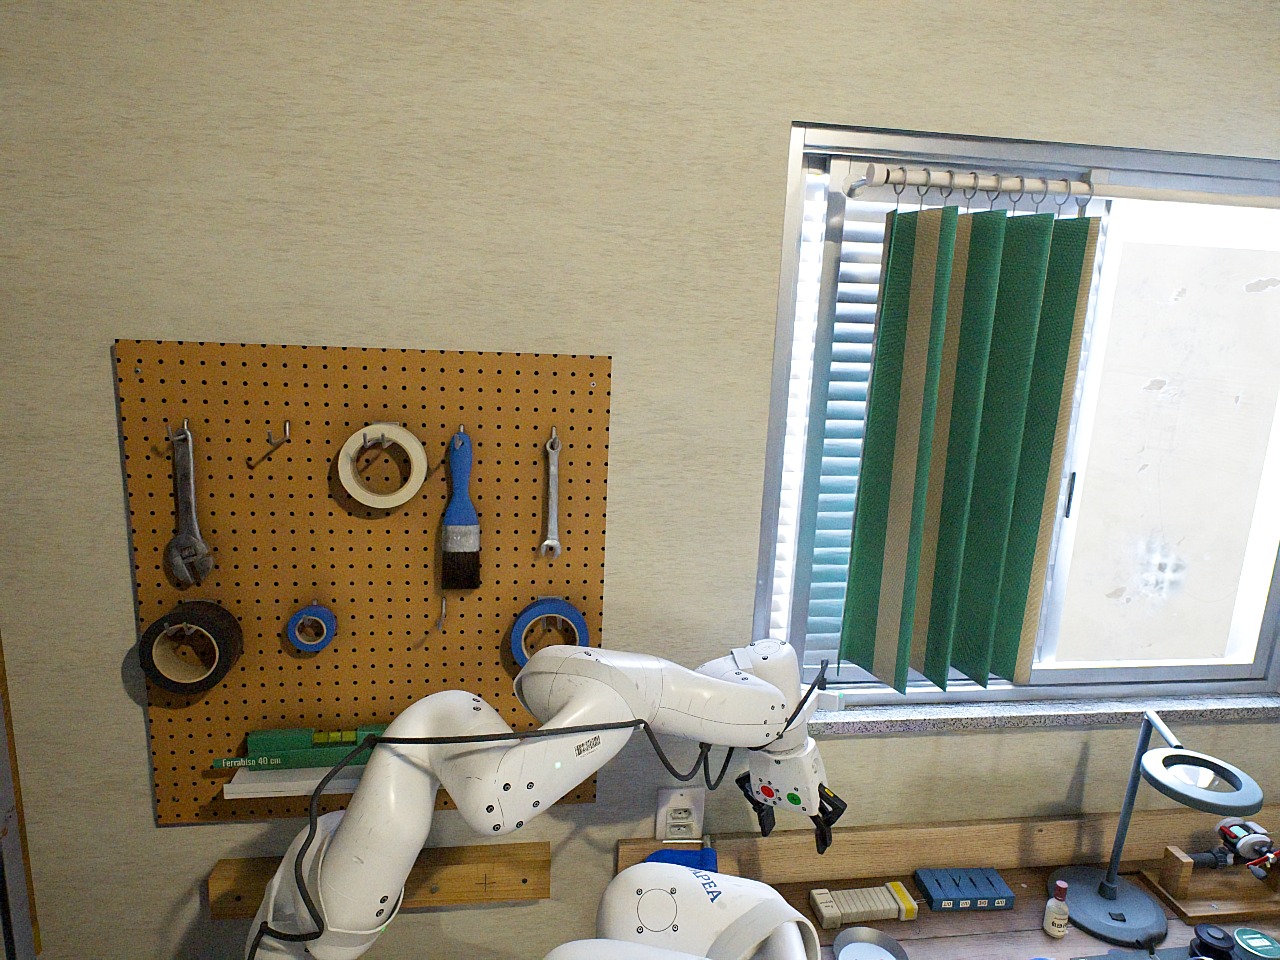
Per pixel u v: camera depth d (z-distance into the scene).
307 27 1.021
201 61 1.012
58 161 1.013
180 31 1.002
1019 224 1.086
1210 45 1.193
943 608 1.165
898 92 1.143
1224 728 1.465
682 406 1.194
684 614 1.266
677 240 1.142
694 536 1.240
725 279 1.164
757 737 0.971
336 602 1.160
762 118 1.124
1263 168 1.263
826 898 1.308
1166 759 1.122
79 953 1.242
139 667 1.162
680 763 1.321
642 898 0.574
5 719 1.123
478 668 1.213
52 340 1.055
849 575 1.173
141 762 1.192
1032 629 1.180
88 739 1.173
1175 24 1.179
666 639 1.270
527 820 0.787
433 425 1.127
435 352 1.106
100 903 1.229
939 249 1.044
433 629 1.190
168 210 1.043
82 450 1.089
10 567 1.108
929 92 1.149
